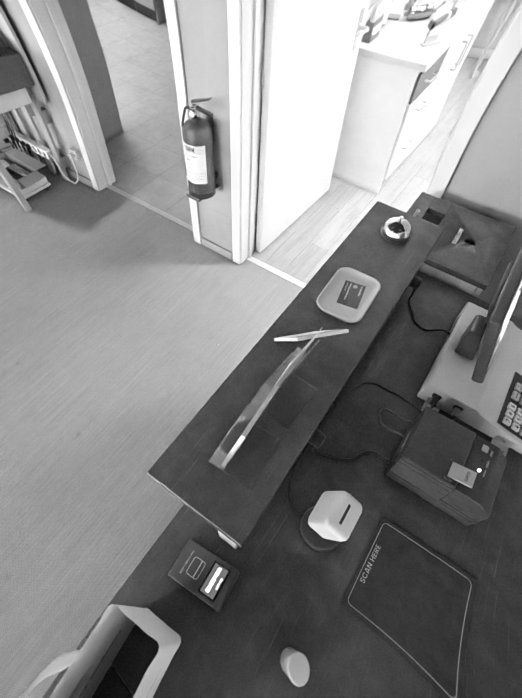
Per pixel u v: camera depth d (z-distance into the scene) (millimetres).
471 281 1276
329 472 957
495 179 1425
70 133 2720
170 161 3241
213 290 2471
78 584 1579
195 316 2351
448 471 831
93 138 2728
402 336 1193
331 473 955
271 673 747
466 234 1391
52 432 1923
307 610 799
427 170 3294
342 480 947
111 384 2079
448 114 3832
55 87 2488
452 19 2651
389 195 3081
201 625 780
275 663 754
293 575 833
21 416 1963
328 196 3047
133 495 1772
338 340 949
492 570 854
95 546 1653
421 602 813
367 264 1097
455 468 828
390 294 1037
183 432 807
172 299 2419
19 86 2454
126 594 805
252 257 2643
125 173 3129
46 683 1448
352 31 2192
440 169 1492
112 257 2602
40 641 1496
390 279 1068
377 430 1021
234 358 2194
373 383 1094
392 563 849
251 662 754
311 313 993
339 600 811
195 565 816
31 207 2860
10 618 1532
